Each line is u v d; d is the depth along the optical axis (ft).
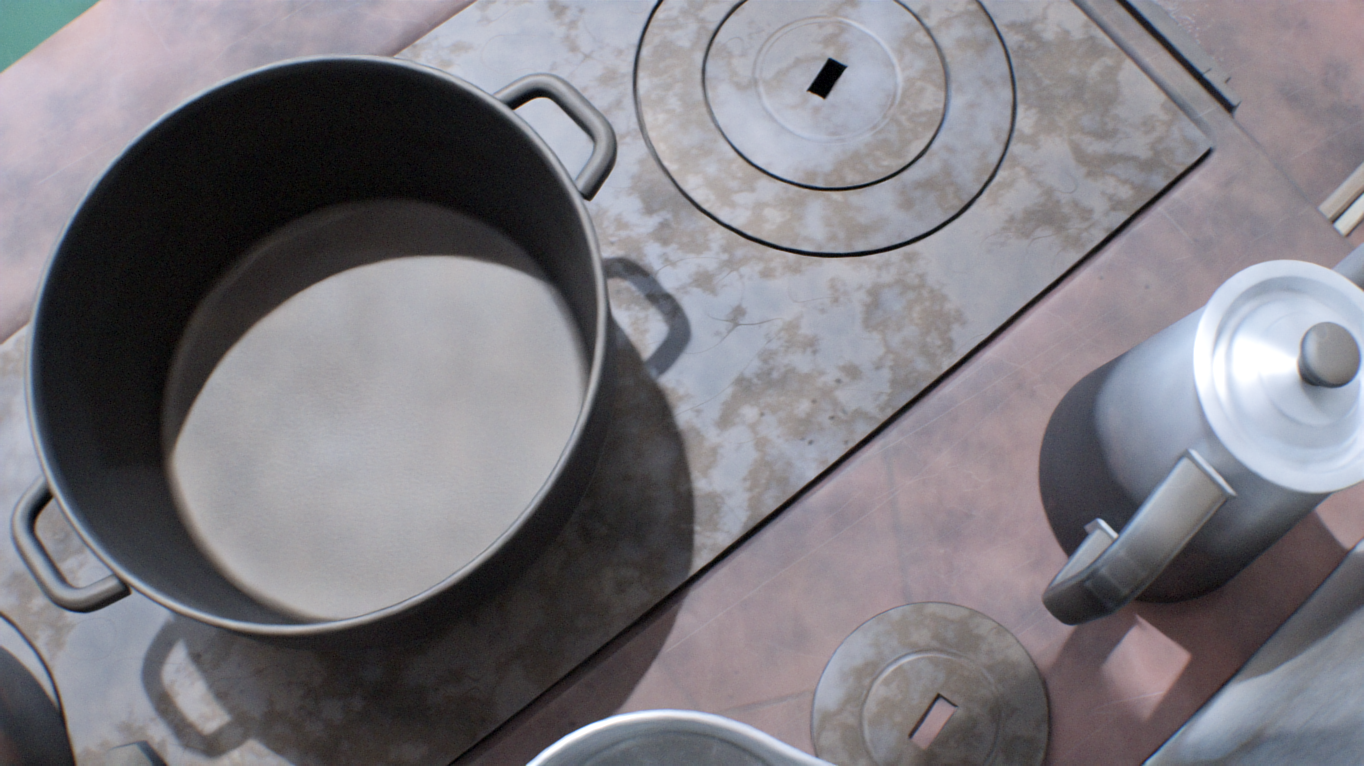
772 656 1.969
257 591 1.980
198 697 1.943
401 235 2.182
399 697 1.948
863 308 2.154
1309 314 1.510
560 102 1.841
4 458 2.070
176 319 2.090
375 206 2.195
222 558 1.999
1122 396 1.760
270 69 1.827
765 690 1.952
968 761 1.897
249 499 2.033
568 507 1.771
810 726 1.934
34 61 2.332
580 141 2.257
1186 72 2.329
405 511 2.028
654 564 2.017
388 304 2.142
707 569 2.042
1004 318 2.148
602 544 2.027
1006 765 1.894
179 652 1.966
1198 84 2.322
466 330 2.126
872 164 2.241
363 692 1.950
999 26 2.335
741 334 2.140
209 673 1.956
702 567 2.021
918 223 2.204
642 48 2.319
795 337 2.138
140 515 1.883
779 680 1.957
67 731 1.923
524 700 1.947
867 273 2.174
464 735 1.929
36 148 2.266
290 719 1.934
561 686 1.976
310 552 2.005
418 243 2.177
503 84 2.295
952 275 2.173
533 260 2.155
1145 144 2.256
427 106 1.926
